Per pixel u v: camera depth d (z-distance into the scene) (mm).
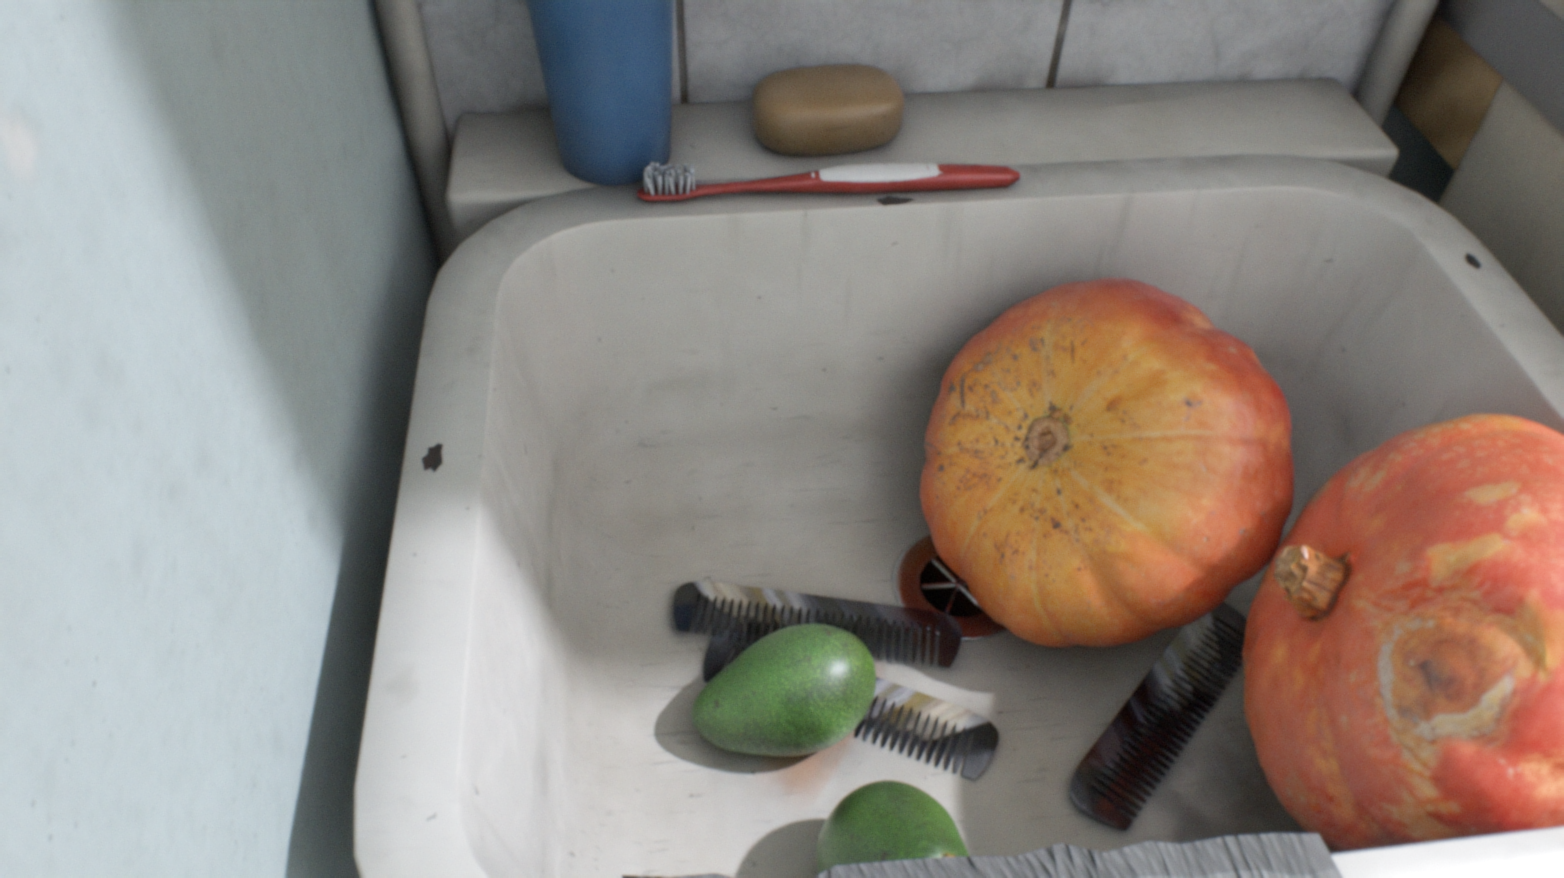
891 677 567
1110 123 609
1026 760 537
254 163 379
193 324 321
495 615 417
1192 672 566
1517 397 484
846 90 570
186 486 309
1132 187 568
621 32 498
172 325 307
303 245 425
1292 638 442
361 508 479
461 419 450
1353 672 398
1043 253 581
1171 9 609
